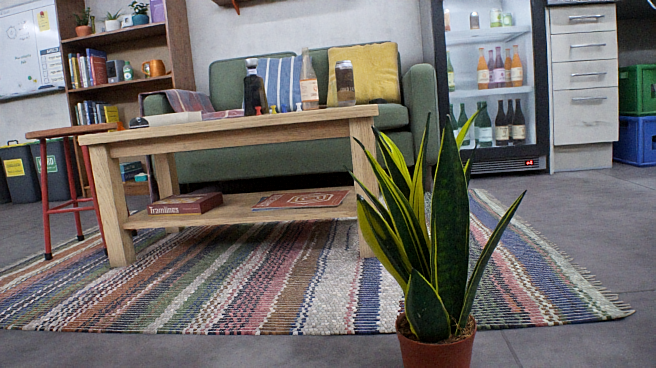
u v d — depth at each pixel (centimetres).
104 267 128.1
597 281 86.7
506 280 92.9
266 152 198.5
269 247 134.8
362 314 84.6
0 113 307.7
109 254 127.6
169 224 125.1
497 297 85.4
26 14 288.1
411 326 56.5
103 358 75.9
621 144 219.0
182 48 263.5
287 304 92.3
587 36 195.3
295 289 100.0
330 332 78.9
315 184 247.3
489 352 67.5
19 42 292.8
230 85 248.4
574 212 140.0
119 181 127.3
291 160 197.6
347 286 99.0
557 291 84.3
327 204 124.2
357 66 220.1
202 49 277.9
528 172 218.3
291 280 105.7
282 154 197.6
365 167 112.2
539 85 199.6
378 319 81.8
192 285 108.0
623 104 213.5
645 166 203.2
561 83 201.1
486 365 64.1
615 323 70.2
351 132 111.0
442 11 199.5
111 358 75.8
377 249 55.7
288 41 269.7
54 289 111.6
